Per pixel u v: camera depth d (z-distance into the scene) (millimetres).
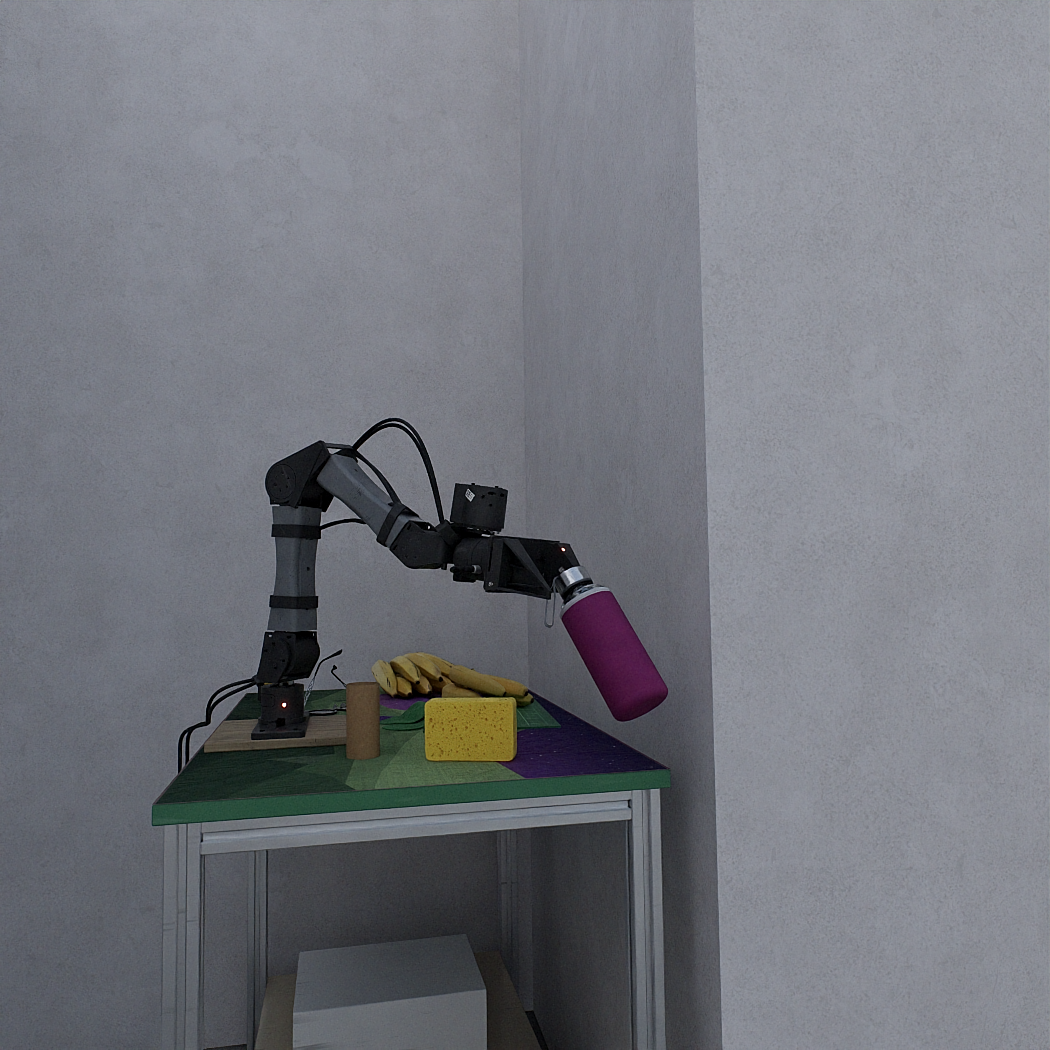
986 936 1039
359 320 2083
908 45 1099
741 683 997
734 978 973
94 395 1952
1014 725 1066
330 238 2082
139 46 2022
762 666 1004
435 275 2128
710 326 1019
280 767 1067
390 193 2119
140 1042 1885
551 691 1848
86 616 1919
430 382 2108
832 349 1049
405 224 2121
